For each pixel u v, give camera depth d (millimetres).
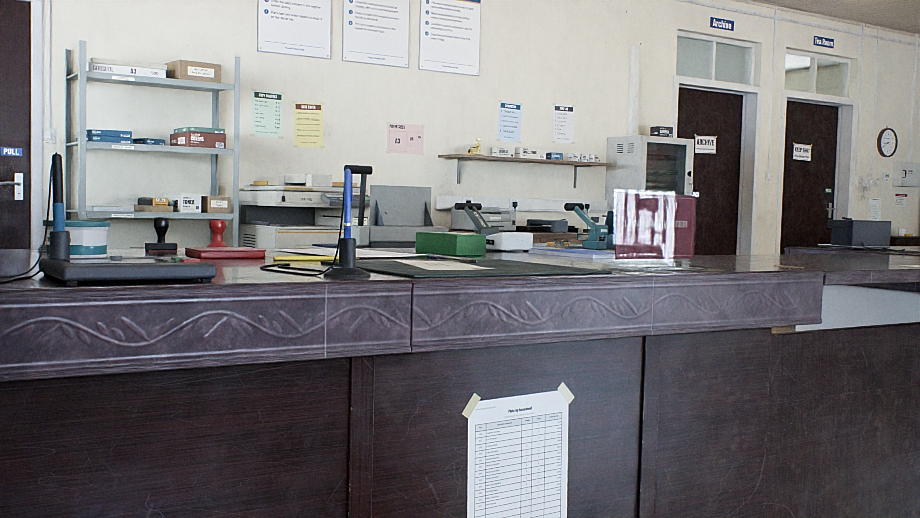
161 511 1315
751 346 1943
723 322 1722
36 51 5487
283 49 6289
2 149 5437
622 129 7926
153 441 1303
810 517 2231
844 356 2262
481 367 1587
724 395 1909
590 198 7788
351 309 1319
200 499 1343
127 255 1752
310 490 1434
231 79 6124
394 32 6721
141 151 5850
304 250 2050
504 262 1767
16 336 1093
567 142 7622
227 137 6133
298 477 1422
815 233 9595
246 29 6156
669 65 8165
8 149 5454
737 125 8890
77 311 1126
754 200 8837
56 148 5589
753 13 8659
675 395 1835
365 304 1331
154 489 1307
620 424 1763
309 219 6268
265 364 1383
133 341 1163
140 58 5812
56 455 1236
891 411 2377
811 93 9175
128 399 1281
